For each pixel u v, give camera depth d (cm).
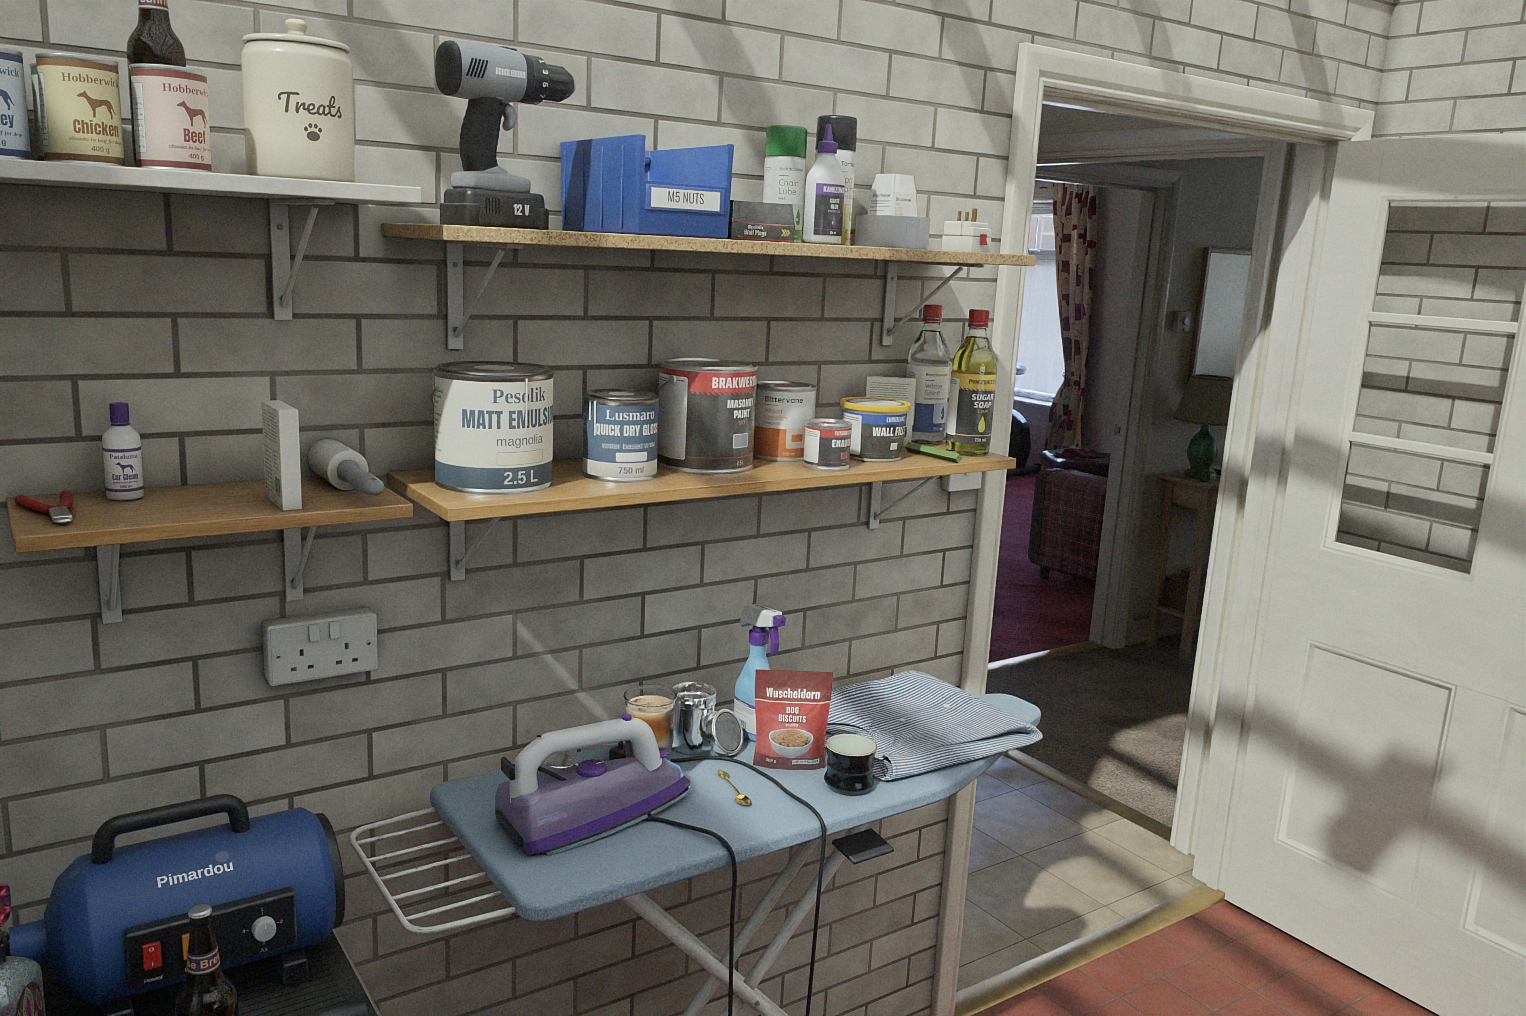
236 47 141.4
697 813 165.9
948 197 210.3
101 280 138.5
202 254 144.0
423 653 171.5
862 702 203.8
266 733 160.8
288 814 145.4
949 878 247.3
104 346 140.1
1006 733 195.7
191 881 133.7
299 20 132.1
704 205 154.8
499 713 180.6
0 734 142.5
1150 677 487.9
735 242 157.9
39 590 141.6
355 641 161.8
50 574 141.9
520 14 160.0
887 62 196.5
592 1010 203.0
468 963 186.8
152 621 149.6
